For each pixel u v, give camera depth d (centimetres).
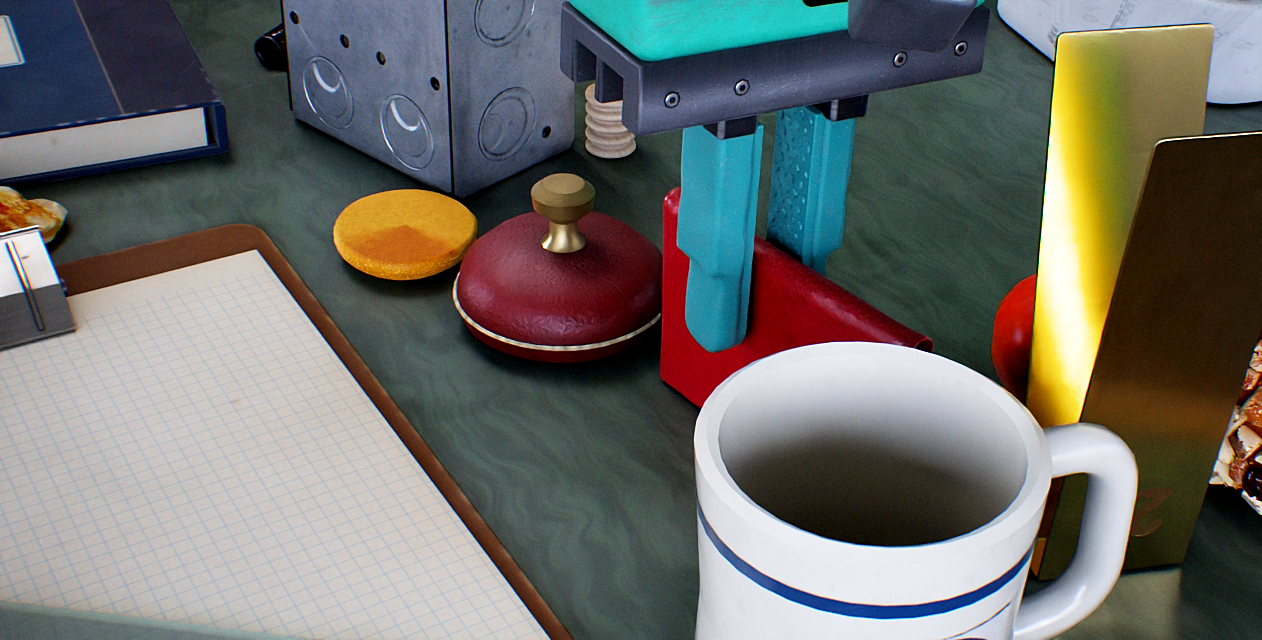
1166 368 45.7
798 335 51.1
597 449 54.4
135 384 55.4
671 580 49.5
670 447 54.6
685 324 55.4
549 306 57.2
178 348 57.2
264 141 70.3
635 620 48.1
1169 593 50.0
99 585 47.7
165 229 64.3
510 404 56.2
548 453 54.1
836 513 46.0
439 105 65.2
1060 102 46.4
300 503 50.9
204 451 52.7
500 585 48.3
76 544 49.0
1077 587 45.6
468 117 65.7
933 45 40.2
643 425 55.5
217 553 48.9
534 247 59.0
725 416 41.7
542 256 58.6
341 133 70.0
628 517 51.7
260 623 46.7
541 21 66.9
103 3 75.3
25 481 51.2
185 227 64.5
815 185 50.9
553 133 69.8
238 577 48.2
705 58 45.2
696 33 44.6
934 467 44.6
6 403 54.3
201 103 68.0
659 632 47.7
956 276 64.0
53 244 63.1
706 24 44.6
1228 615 49.4
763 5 45.3
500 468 53.4
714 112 46.1
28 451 52.4
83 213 65.0
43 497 50.7
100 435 53.2
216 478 51.7
